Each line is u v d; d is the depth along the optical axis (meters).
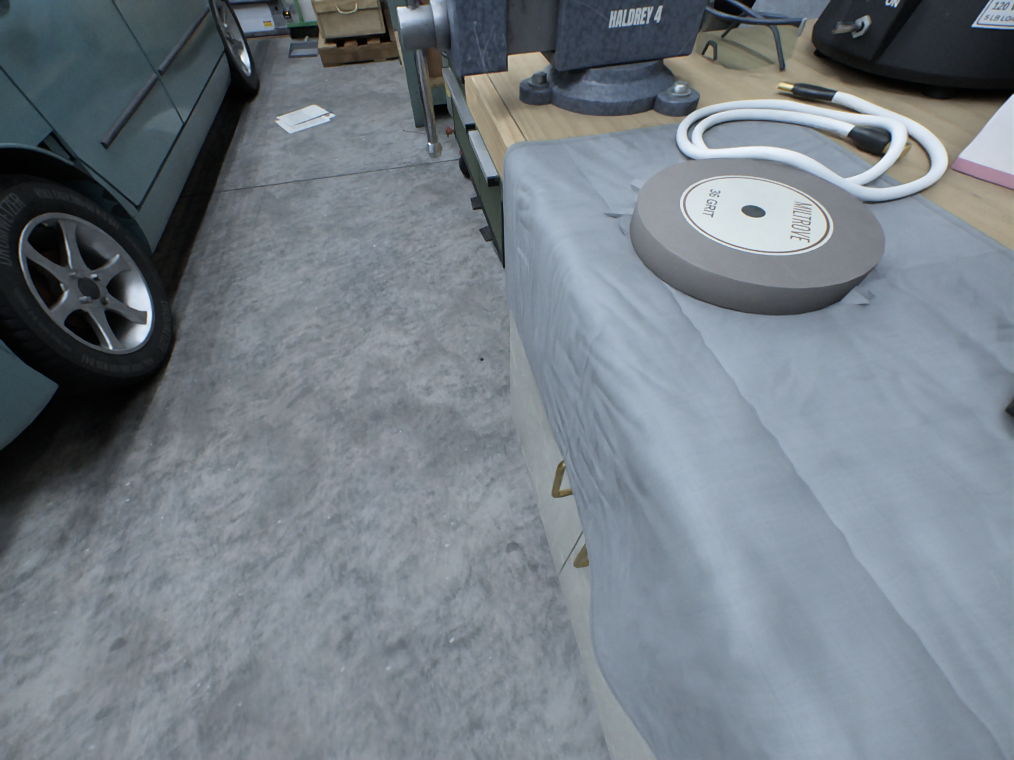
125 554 1.015
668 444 0.169
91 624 0.926
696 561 0.146
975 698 0.119
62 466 1.164
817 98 0.362
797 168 0.260
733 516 0.148
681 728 0.179
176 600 0.950
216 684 0.853
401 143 2.321
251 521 1.054
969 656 0.124
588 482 0.273
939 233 0.248
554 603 0.923
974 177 0.286
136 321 1.316
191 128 1.852
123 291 1.320
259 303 1.551
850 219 0.226
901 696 0.119
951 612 0.131
